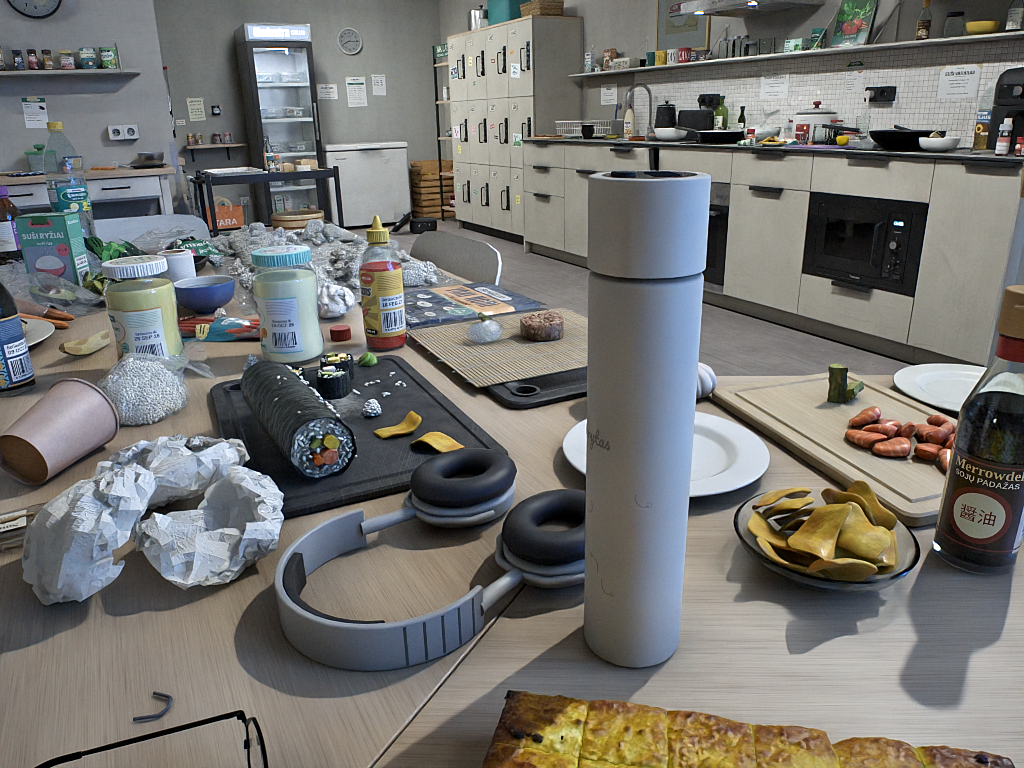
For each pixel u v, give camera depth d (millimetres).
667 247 342
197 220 2233
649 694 408
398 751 375
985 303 2776
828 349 3407
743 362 3261
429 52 7961
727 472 628
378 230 983
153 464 647
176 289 1224
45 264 1416
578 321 1107
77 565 468
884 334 3193
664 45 4900
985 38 3020
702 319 3950
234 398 842
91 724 395
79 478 678
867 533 478
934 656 428
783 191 3540
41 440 649
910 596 482
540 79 5636
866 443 664
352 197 7406
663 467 383
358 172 7361
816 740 332
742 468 633
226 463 619
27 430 647
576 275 5104
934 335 2986
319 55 7437
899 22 3458
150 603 497
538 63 5590
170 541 496
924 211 2926
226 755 374
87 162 3818
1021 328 453
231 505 589
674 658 435
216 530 542
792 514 537
